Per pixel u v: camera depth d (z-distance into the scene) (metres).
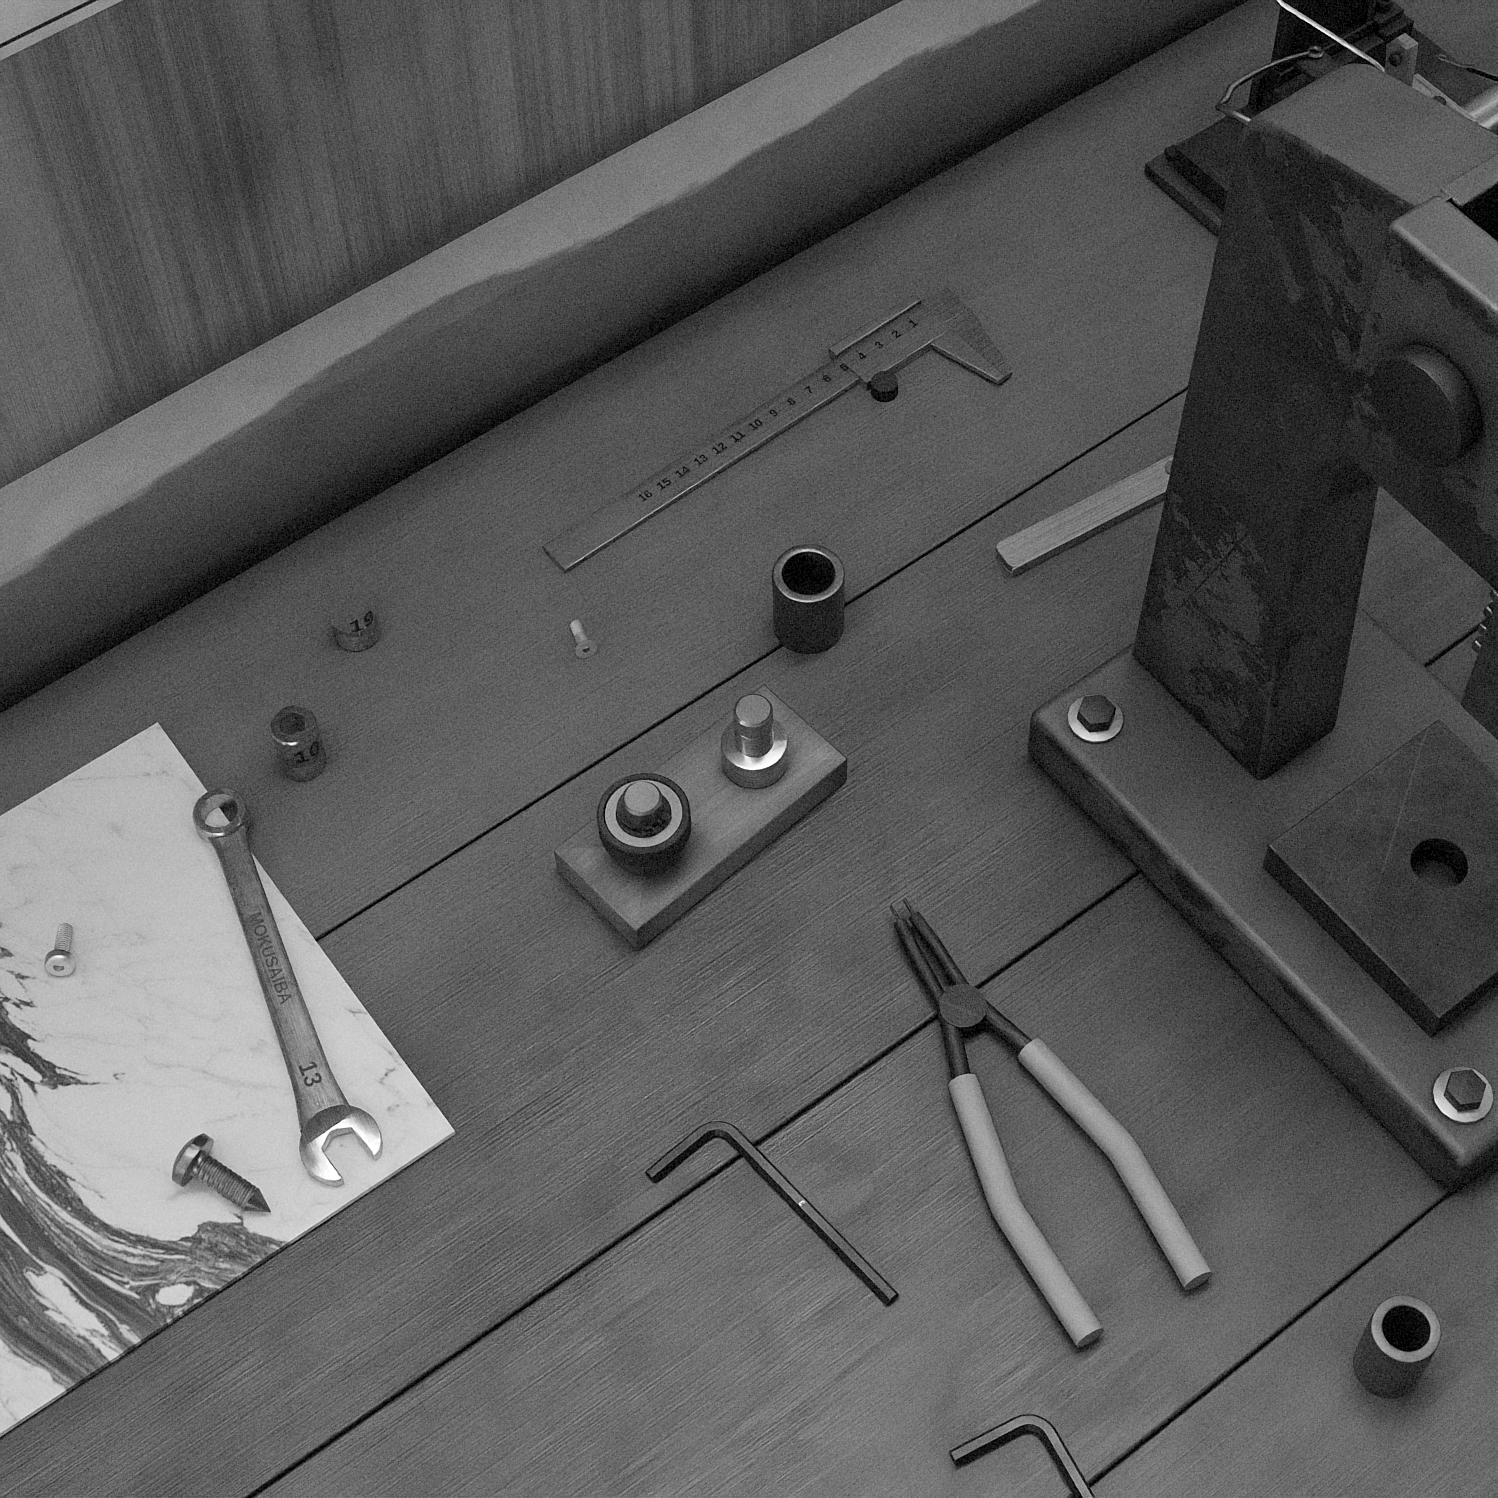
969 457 1.130
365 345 1.073
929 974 0.976
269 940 0.985
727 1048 0.969
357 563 1.100
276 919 0.998
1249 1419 0.885
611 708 1.057
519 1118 0.953
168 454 1.040
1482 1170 0.937
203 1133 0.930
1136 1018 0.974
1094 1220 0.928
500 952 0.993
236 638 1.078
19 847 1.017
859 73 1.161
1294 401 0.843
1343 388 0.816
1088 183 1.224
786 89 1.136
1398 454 0.788
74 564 1.048
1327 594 0.931
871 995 0.981
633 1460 0.879
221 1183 0.923
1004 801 1.030
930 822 1.024
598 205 1.108
